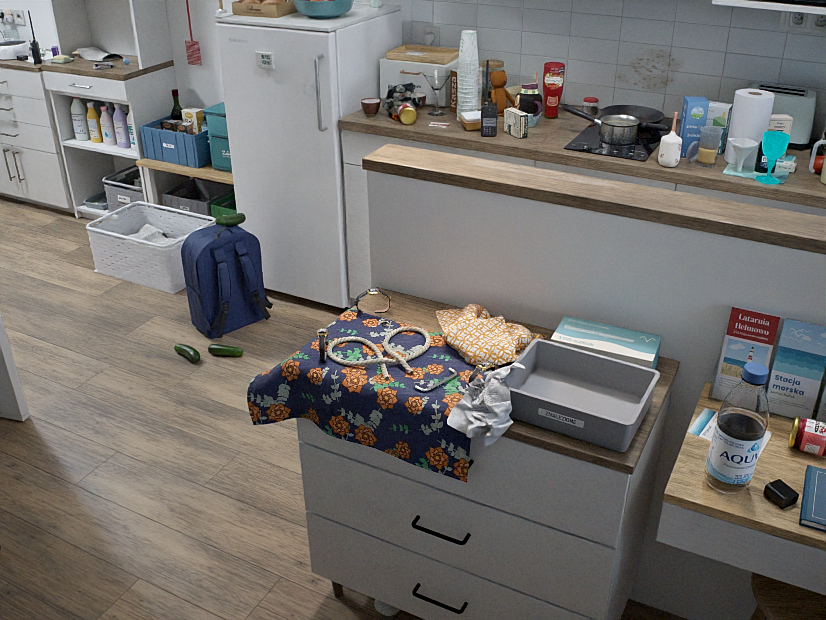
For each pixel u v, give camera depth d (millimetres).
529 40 3314
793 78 2918
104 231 3863
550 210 1850
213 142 3926
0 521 2523
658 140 2932
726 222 1674
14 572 2341
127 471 2736
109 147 4316
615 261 1831
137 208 4206
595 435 1585
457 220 1977
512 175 1913
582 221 1825
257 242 3451
